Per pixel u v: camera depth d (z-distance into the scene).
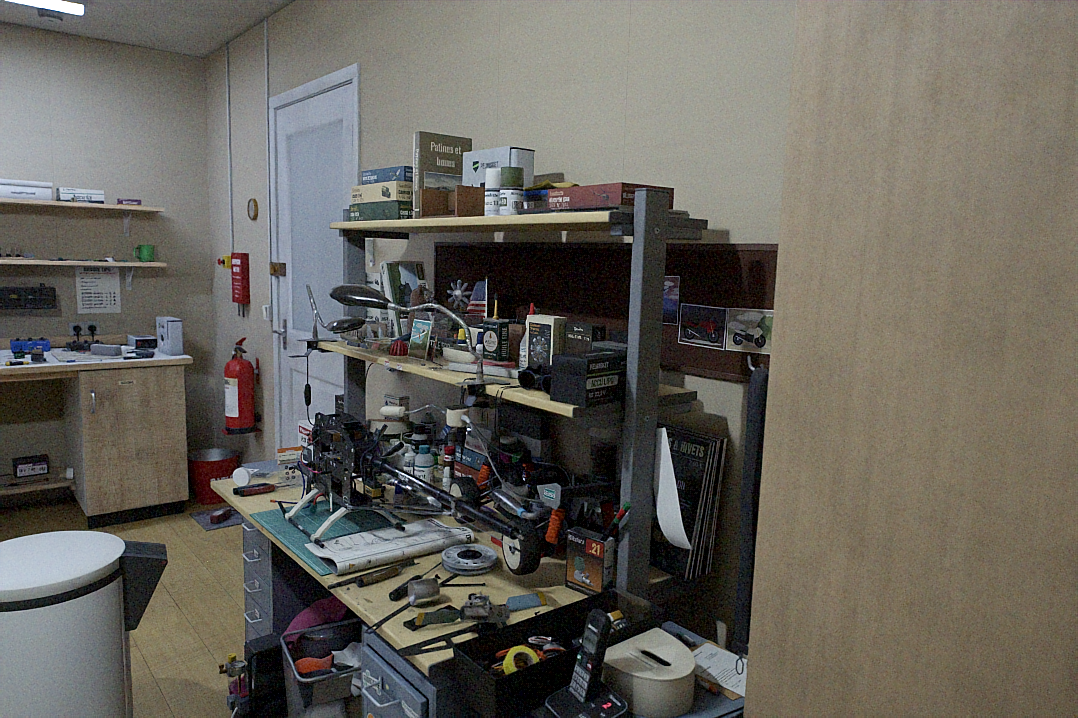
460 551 1.638
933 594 0.944
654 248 1.388
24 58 3.823
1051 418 0.830
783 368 1.094
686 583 1.630
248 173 3.899
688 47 1.648
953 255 0.900
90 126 4.040
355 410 2.421
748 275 1.555
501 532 1.236
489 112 2.233
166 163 4.295
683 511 1.606
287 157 3.494
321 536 1.704
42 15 3.503
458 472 2.208
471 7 2.270
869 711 1.022
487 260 2.274
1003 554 0.877
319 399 3.378
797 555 1.095
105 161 4.104
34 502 4.090
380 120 2.758
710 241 1.635
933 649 0.948
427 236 2.553
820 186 1.031
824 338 1.040
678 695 1.195
